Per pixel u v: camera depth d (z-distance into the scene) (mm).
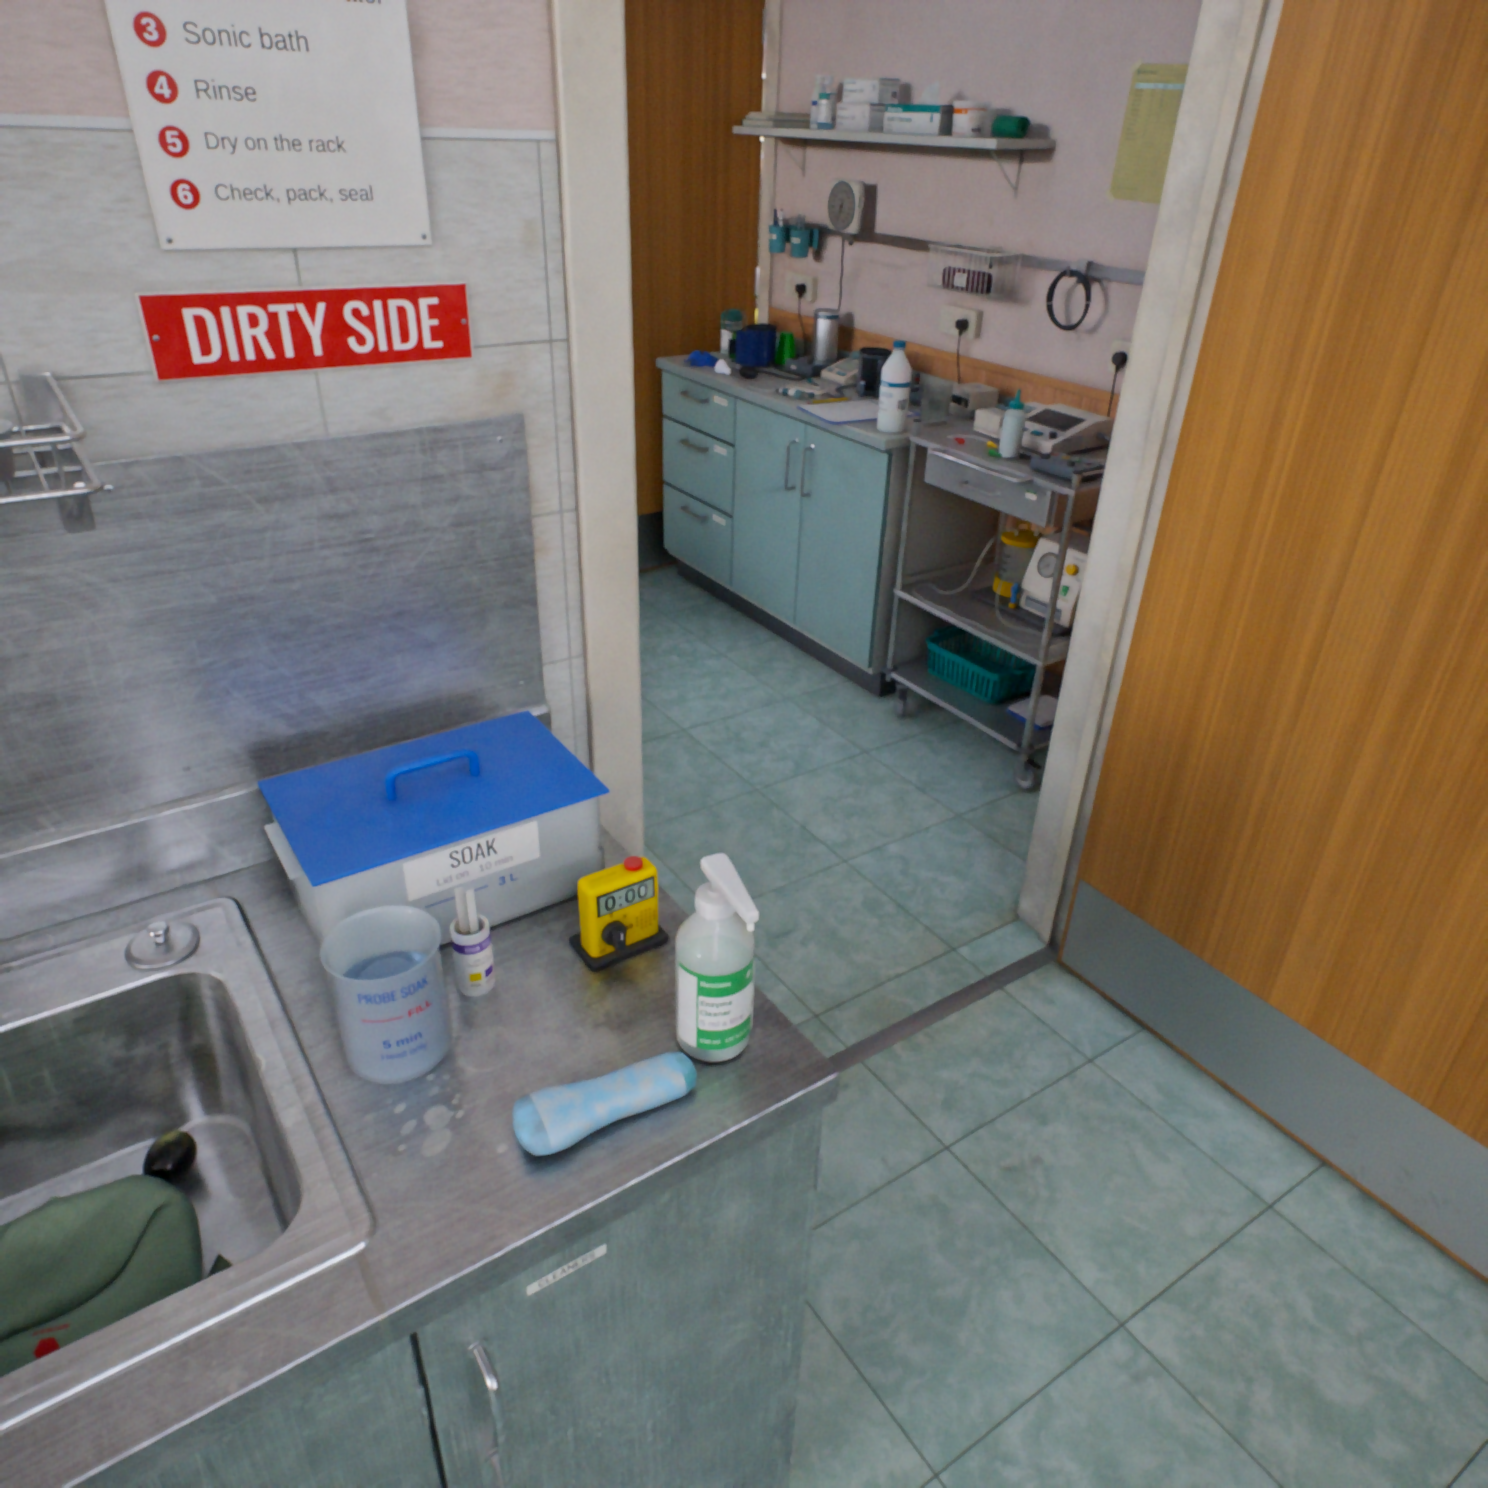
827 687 3620
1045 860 2468
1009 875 2746
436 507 1177
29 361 928
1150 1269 1817
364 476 1120
